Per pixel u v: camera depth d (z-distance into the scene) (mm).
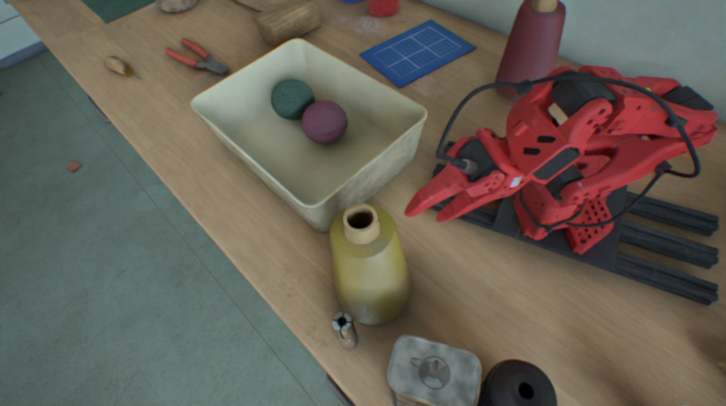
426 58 755
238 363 1319
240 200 596
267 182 571
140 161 1943
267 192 600
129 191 1831
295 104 638
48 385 1336
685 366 408
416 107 559
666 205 498
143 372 1331
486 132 339
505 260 497
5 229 1766
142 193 1816
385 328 461
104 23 970
